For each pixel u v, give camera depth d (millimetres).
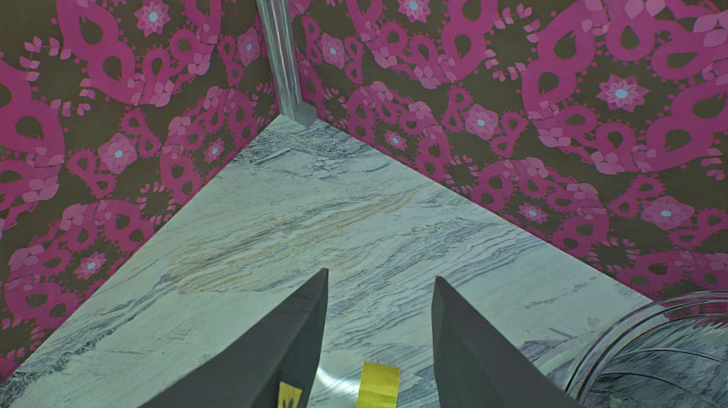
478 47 432
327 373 508
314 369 90
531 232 604
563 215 540
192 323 536
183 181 593
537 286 567
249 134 670
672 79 346
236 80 580
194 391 58
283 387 68
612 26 343
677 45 325
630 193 454
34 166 399
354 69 567
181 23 458
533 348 526
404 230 607
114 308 544
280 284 564
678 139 380
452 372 81
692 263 474
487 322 80
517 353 71
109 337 525
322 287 91
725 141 356
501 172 548
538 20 375
